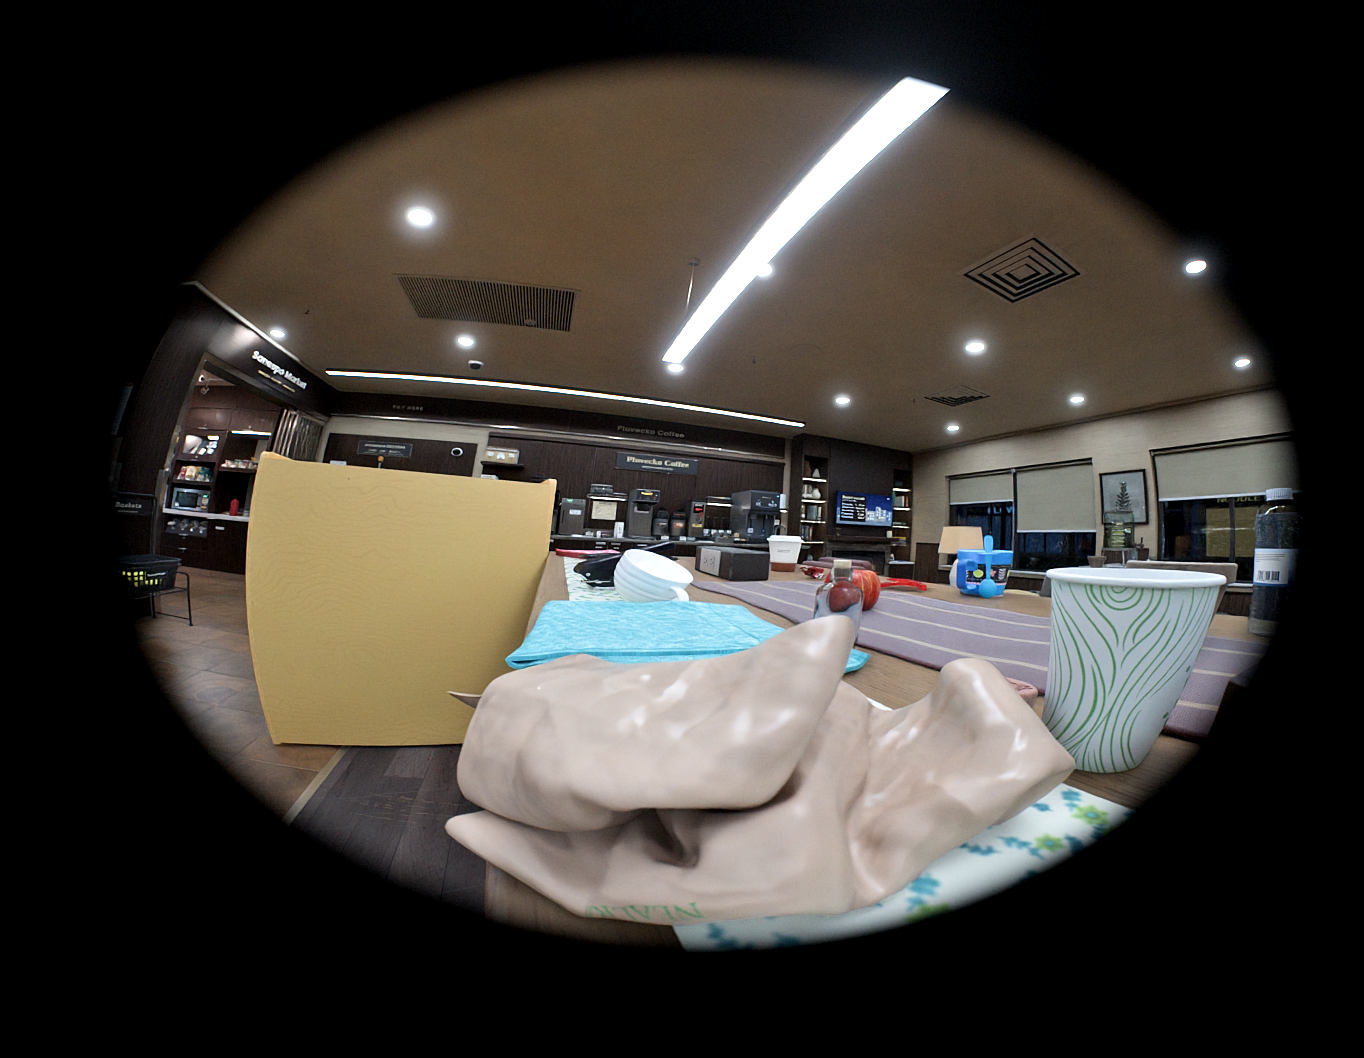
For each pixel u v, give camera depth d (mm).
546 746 81
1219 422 1981
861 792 97
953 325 2066
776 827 61
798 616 449
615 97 683
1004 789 69
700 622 355
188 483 2390
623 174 1087
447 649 1089
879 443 5295
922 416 3941
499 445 4053
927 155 840
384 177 902
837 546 5027
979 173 865
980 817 65
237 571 2543
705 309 1308
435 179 984
